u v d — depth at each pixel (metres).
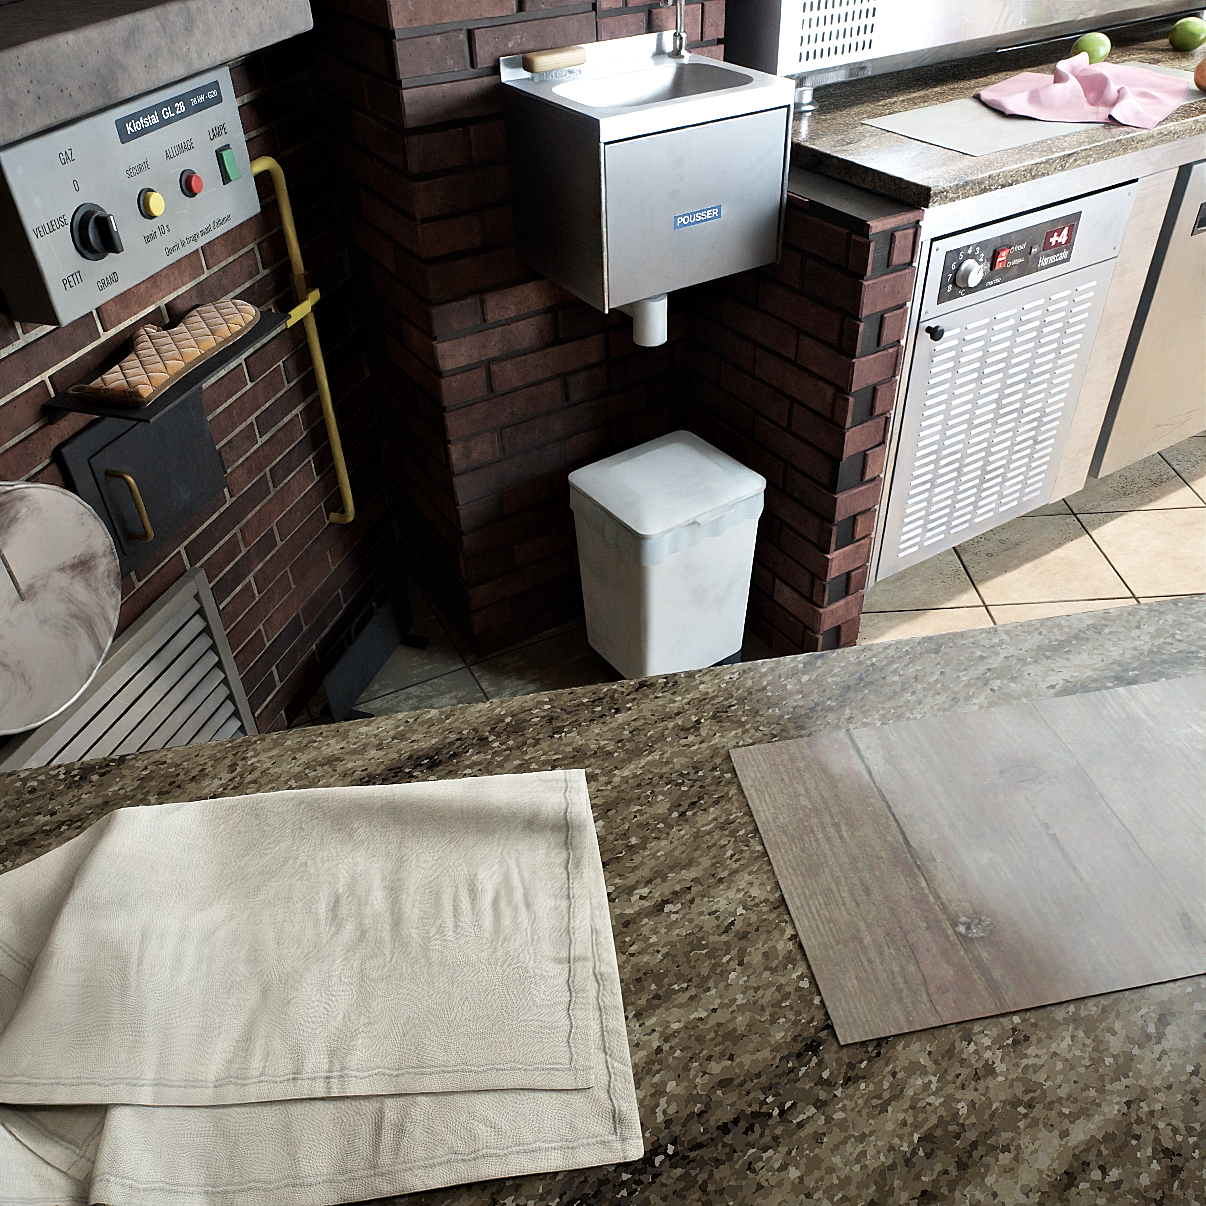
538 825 0.534
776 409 1.725
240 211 1.404
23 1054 0.437
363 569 2.051
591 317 1.740
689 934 0.493
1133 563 2.187
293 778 0.578
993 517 1.982
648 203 1.379
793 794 0.557
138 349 1.274
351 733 0.604
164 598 1.477
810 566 1.800
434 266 1.541
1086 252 1.708
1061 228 1.639
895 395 1.641
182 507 1.480
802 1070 0.440
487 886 0.511
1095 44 1.871
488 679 1.962
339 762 0.587
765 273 1.639
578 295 1.476
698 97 1.347
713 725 0.600
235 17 1.167
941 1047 0.446
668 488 1.667
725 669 0.637
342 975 0.476
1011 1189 0.401
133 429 1.356
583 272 1.441
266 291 1.608
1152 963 0.473
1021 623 0.663
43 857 0.524
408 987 0.470
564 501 1.919
